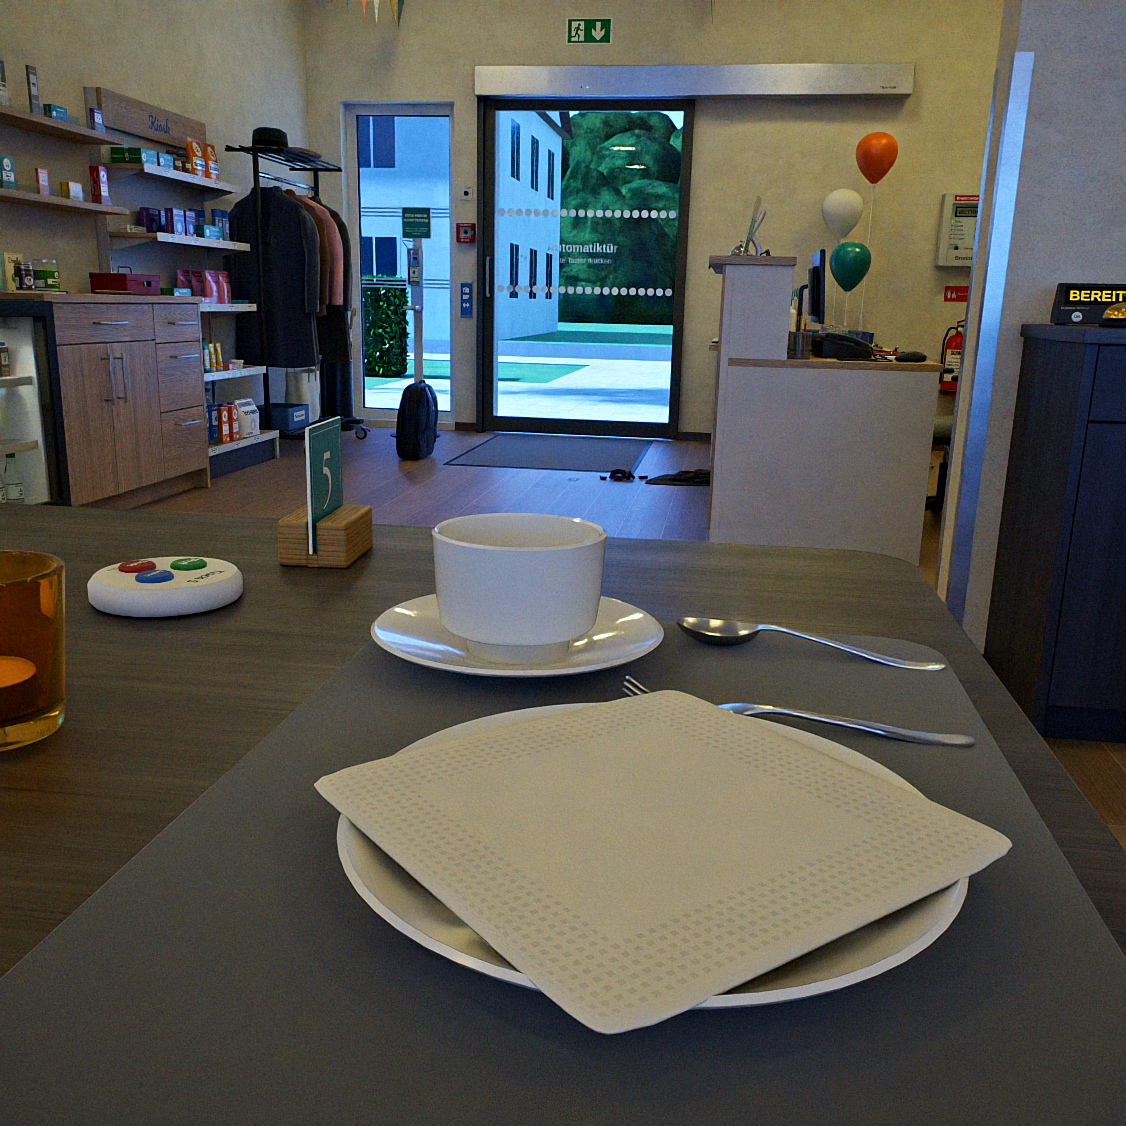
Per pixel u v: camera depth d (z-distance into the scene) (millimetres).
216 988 282
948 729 469
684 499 5292
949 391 7094
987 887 341
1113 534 2252
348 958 296
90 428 4271
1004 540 2692
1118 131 2503
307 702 480
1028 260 2594
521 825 329
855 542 4057
